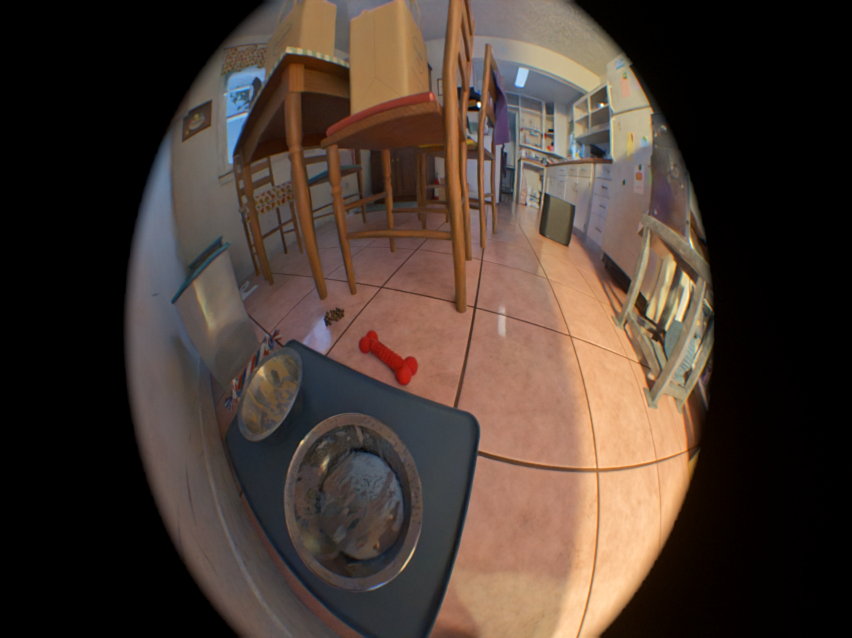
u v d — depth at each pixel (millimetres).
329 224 1866
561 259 837
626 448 143
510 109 2467
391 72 229
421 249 858
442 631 71
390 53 193
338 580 91
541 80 1180
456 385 340
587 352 349
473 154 735
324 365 382
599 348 350
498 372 351
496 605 85
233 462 178
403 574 133
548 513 155
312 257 506
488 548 149
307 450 197
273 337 424
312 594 81
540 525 147
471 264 717
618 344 342
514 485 202
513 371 348
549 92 1378
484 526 172
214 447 150
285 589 66
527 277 642
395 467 221
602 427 206
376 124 284
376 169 2270
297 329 489
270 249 1353
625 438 158
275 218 1318
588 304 509
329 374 364
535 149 2709
